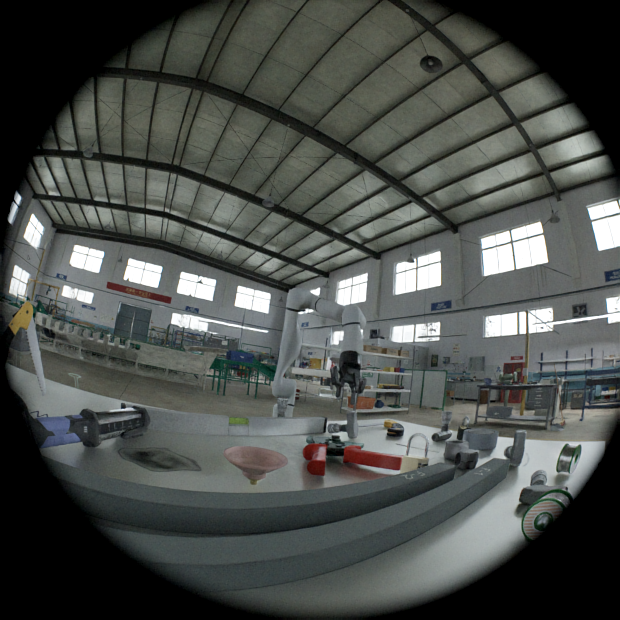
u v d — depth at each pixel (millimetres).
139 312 22028
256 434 689
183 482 322
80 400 512
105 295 20083
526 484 334
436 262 14582
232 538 173
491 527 226
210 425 612
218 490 330
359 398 6064
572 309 7601
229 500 247
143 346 5725
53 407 376
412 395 8514
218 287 26027
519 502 274
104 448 327
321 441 629
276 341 28433
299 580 158
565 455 329
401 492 341
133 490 197
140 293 21960
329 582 158
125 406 486
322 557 175
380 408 6494
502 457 526
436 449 655
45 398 396
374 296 17882
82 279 18890
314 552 172
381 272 18119
